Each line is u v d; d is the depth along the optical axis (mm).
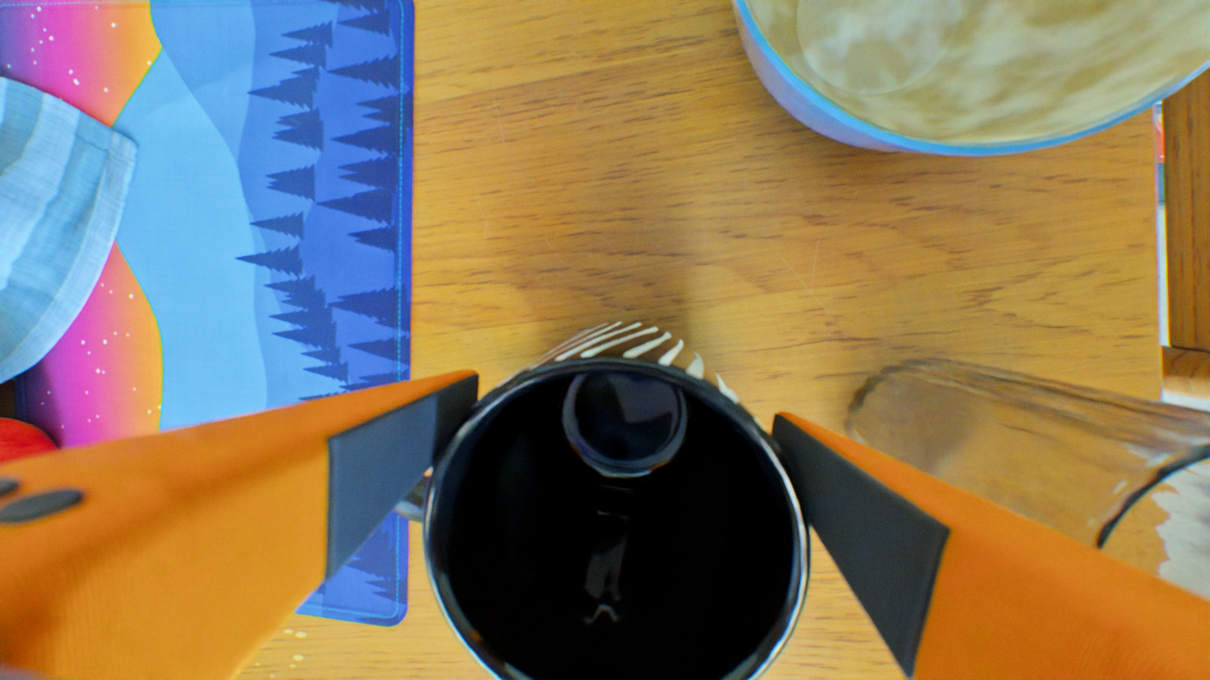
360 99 184
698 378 77
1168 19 111
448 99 182
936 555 50
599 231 180
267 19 186
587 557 131
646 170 175
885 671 183
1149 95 101
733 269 175
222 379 204
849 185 167
